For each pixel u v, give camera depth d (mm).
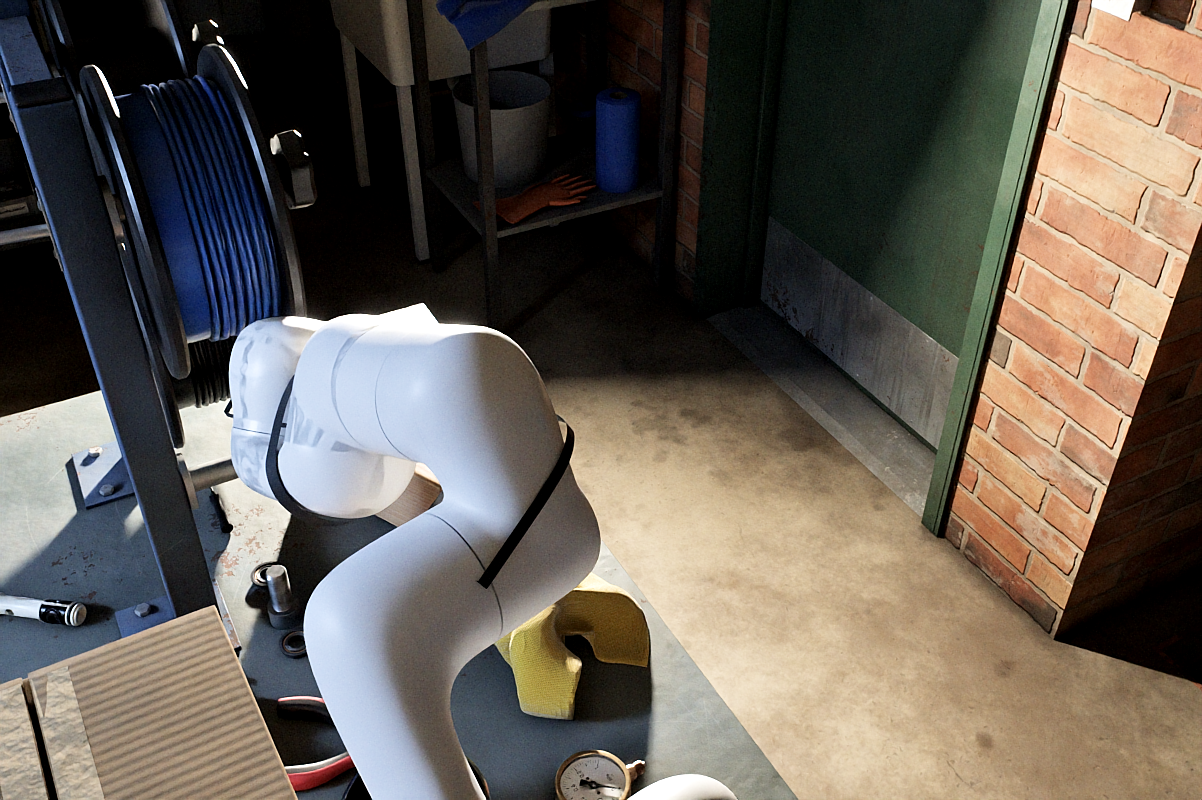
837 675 2179
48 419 1395
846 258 2747
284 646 1114
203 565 1081
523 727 1050
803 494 2572
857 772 2014
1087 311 1939
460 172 3086
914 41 2340
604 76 3236
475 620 603
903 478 2605
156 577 1193
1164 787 1993
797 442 2712
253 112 824
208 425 1387
